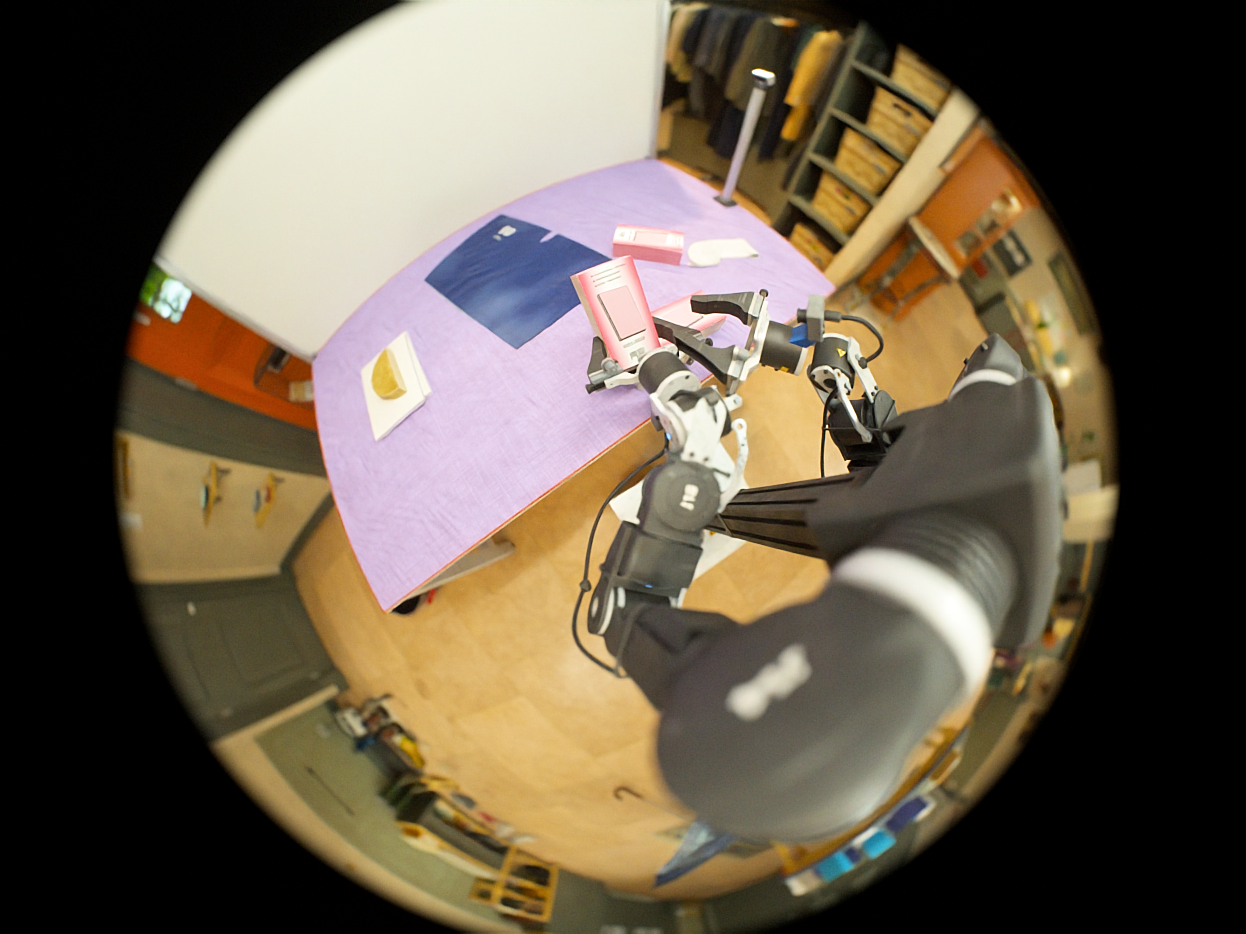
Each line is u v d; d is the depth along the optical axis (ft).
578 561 3.905
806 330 0.783
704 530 2.042
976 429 0.196
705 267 1.764
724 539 2.422
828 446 4.181
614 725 3.374
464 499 1.483
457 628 3.678
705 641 0.396
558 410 1.568
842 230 3.271
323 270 1.186
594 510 4.032
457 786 2.751
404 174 1.048
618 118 1.479
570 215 1.888
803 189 3.394
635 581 0.833
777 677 0.216
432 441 1.543
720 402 0.815
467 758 3.066
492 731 3.279
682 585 0.802
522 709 3.416
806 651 0.224
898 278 3.714
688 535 0.785
